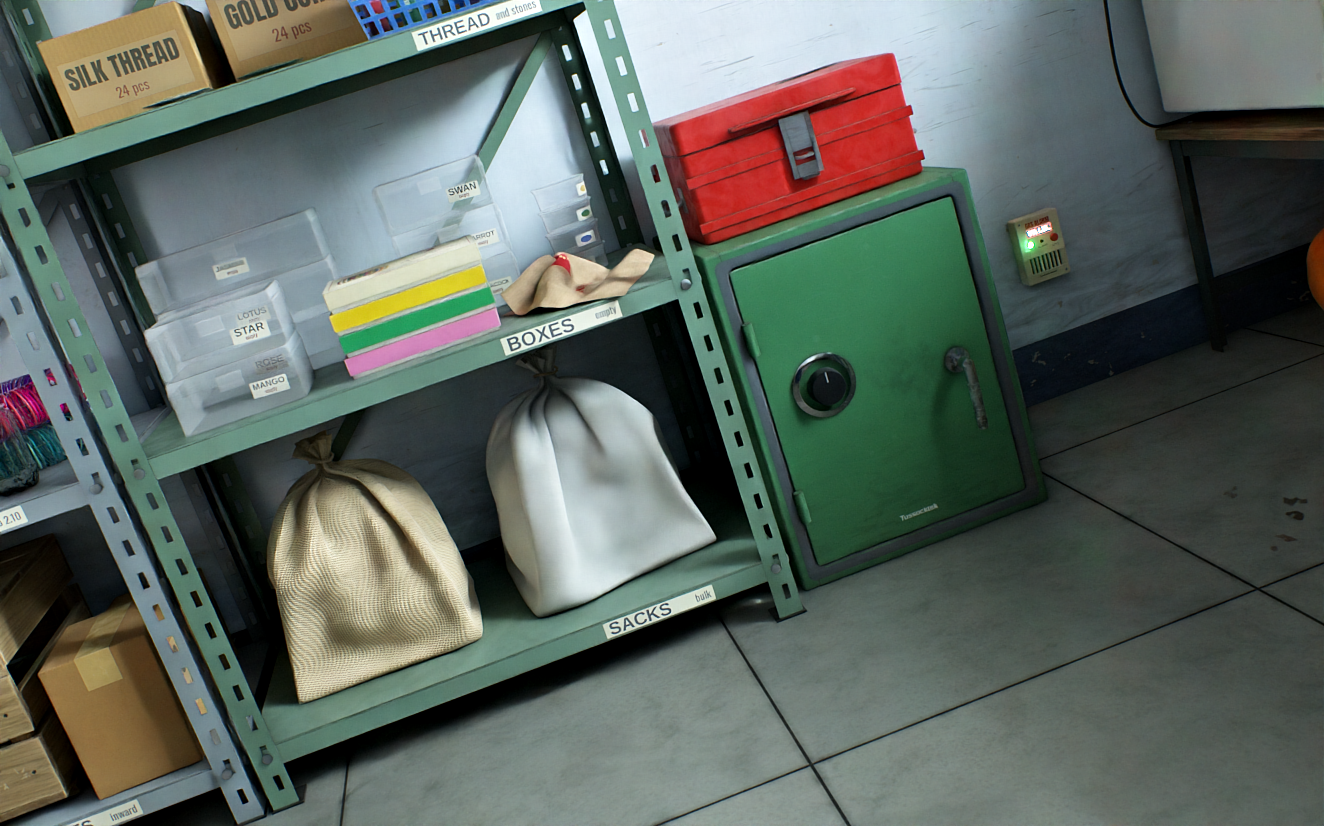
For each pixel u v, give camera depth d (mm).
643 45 2096
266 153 2024
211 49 1884
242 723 1723
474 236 1896
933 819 1300
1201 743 1283
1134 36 2247
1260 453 1871
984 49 2202
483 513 2210
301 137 2029
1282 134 1921
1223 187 2338
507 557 2068
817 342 1824
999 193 2261
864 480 1881
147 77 1747
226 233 2038
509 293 1776
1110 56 2246
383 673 1839
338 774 1808
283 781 1750
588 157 2117
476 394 2165
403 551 1845
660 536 1930
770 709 1609
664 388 2223
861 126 1849
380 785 1738
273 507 2142
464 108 2065
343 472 1863
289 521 1829
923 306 1842
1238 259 2373
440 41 1591
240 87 1560
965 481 1911
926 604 1746
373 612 1831
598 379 2198
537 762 1664
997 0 2189
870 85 1840
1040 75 2230
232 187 2025
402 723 1902
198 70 1755
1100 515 1840
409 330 1700
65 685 1697
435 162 2074
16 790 1725
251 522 2114
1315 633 1401
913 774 1384
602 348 2188
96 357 1592
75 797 1774
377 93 2036
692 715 1655
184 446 1637
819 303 1812
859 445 1868
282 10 1762
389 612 1830
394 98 2042
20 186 1536
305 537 1806
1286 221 2375
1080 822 1226
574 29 2018
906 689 1554
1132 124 2280
